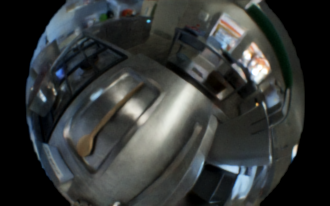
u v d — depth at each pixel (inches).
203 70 67.86
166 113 8.65
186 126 8.56
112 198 2.35
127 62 10.65
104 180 3.37
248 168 6.62
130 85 8.93
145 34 67.47
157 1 60.05
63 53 2.93
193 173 6.02
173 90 10.43
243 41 50.49
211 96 67.52
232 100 79.49
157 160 6.10
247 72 73.12
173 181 5.24
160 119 8.14
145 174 5.10
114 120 6.64
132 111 7.63
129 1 31.60
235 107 75.37
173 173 5.72
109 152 5.05
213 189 5.53
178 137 7.73
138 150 6.11
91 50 12.69
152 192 4.15
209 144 8.18
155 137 7.14
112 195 2.62
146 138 6.86
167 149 6.86
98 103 6.75
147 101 8.63
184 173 5.90
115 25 33.67
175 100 9.78
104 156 4.70
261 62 118.53
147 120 7.71
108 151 5.10
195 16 63.52
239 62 68.00
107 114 6.15
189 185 5.17
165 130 7.74
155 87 9.10
